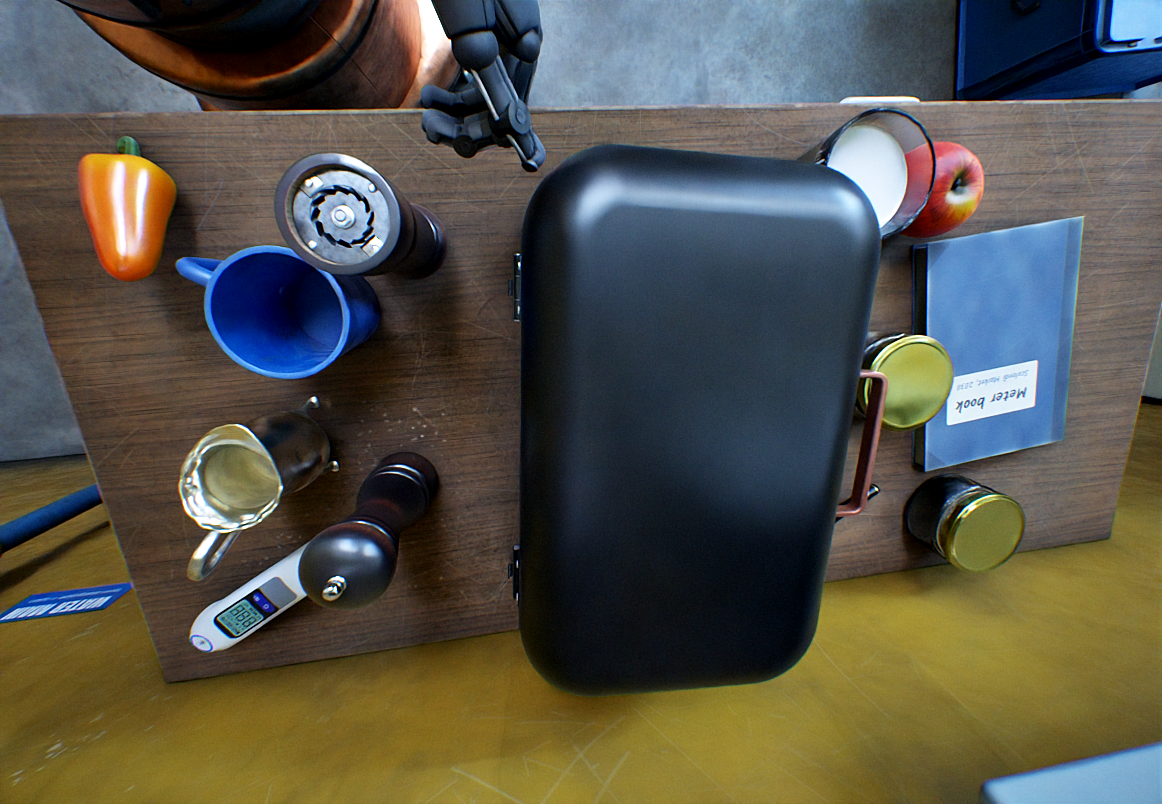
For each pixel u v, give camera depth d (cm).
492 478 41.2
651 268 21.7
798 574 27.0
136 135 31.9
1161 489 64.2
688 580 26.0
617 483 24.0
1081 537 53.0
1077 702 34.6
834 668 38.8
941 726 33.4
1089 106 41.4
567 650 25.9
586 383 22.5
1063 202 43.1
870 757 31.6
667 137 36.9
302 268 33.4
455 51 18.5
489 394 39.5
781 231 22.2
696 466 24.4
